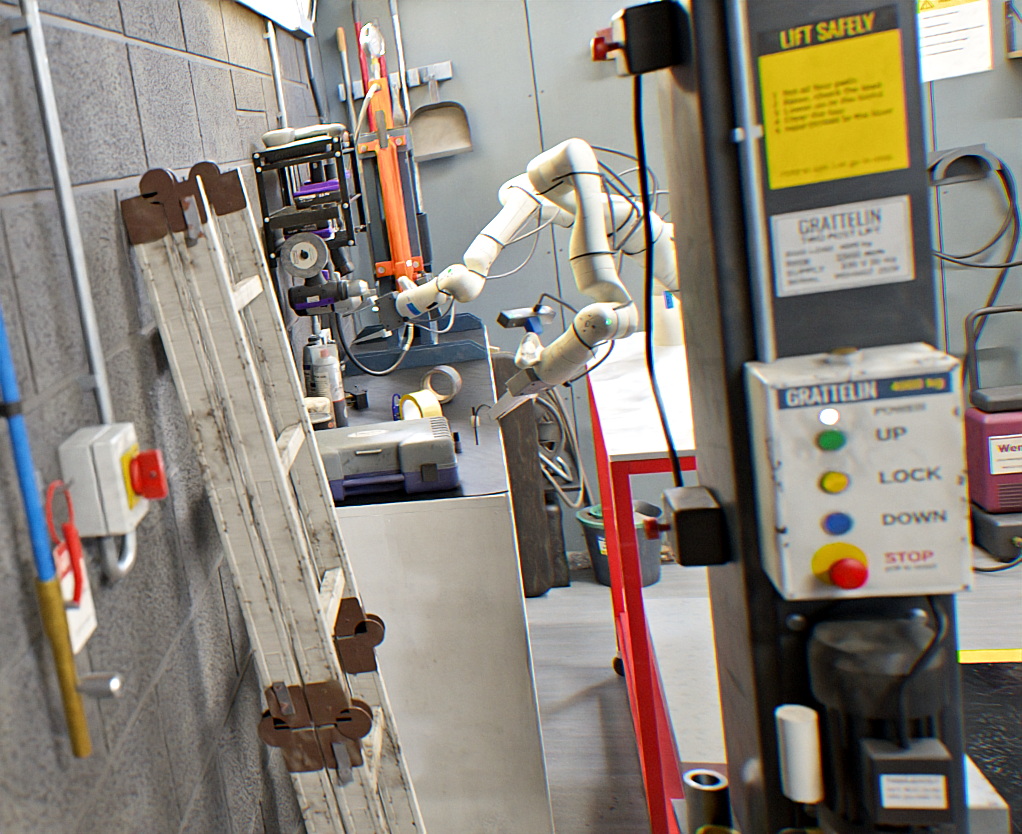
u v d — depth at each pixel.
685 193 1.536
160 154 1.944
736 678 1.628
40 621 1.210
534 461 4.045
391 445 2.274
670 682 2.793
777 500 1.343
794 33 1.328
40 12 1.465
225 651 1.949
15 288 1.268
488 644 2.235
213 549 1.954
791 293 1.387
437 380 3.244
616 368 2.901
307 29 3.922
